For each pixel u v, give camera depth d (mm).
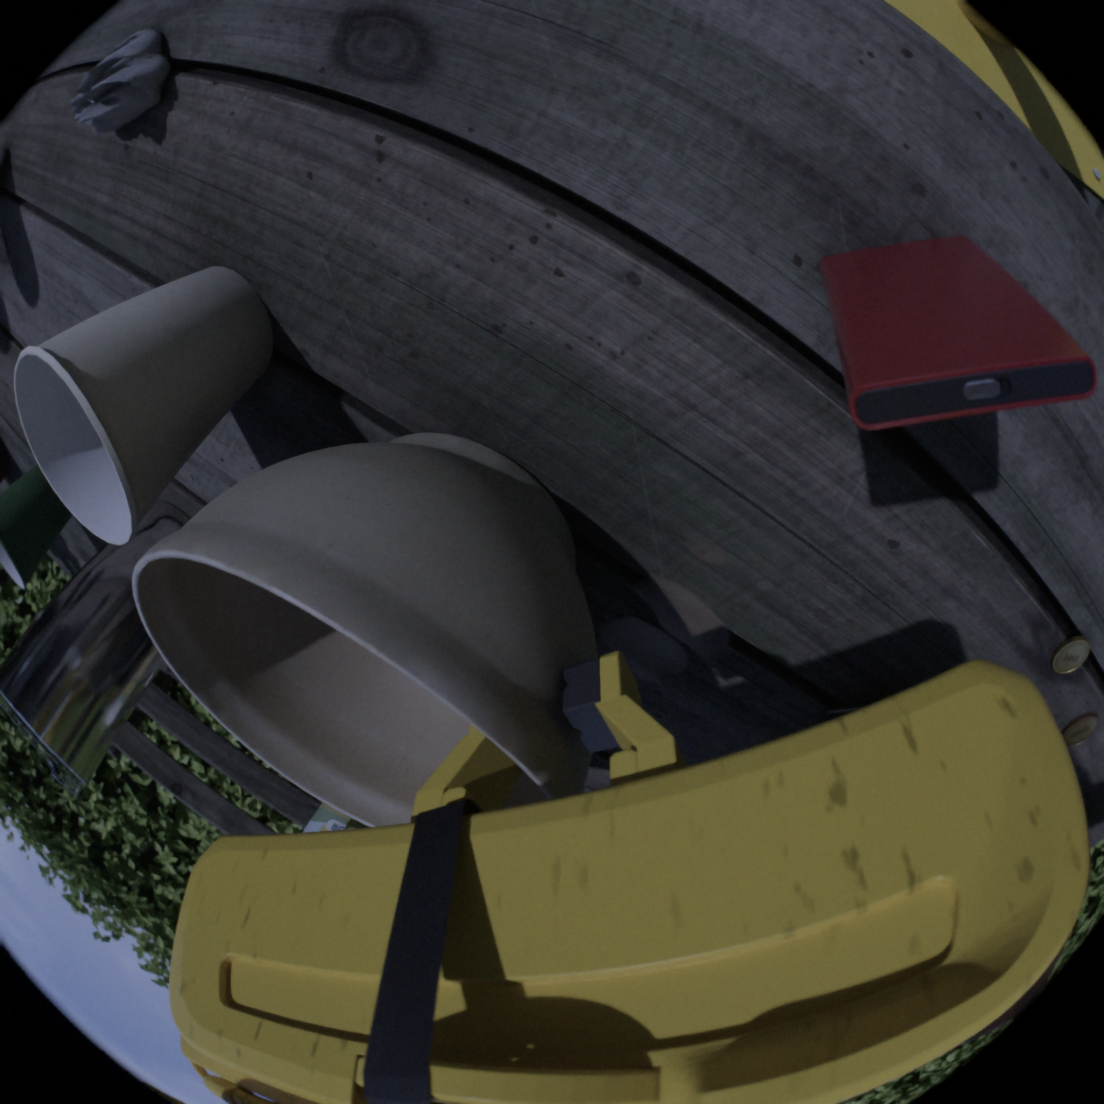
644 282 157
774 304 148
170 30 122
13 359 310
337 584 123
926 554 177
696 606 229
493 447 214
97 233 204
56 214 202
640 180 138
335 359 211
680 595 228
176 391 166
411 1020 64
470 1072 53
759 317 168
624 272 157
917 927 57
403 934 83
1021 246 103
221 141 160
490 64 126
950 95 85
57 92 138
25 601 1381
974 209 105
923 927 56
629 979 72
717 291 165
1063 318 108
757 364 161
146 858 1196
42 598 1356
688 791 95
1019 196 94
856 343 90
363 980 86
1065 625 176
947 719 80
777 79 106
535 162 144
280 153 159
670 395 177
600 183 142
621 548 224
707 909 76
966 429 145
